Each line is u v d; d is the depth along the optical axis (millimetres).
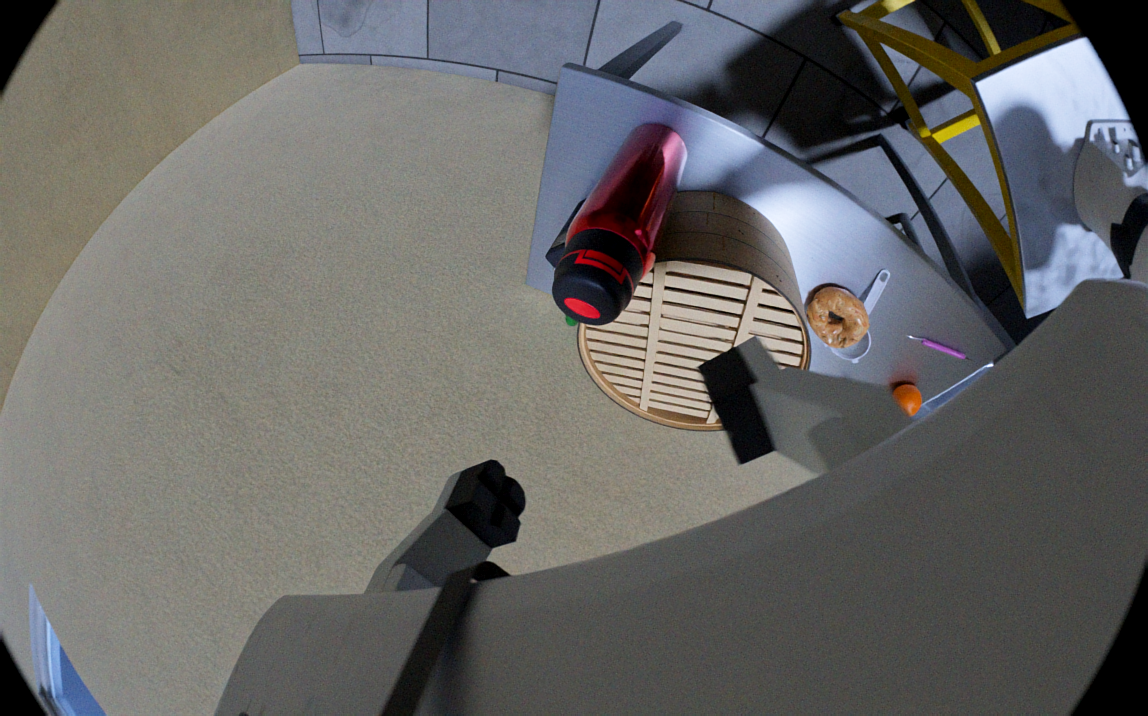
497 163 846
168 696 207
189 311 539
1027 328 753
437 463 517
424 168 805
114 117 427
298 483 461
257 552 398
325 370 547
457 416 553
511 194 796
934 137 502
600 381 474
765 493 570
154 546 337
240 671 51
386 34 984
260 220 669
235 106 932
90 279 499
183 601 317
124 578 280
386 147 833
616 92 339
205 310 548
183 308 539
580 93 354
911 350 421
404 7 875
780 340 345
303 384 529
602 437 575
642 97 334
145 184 689
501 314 646
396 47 1032
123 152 550
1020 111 107
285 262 627
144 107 537
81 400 377
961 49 329
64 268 463
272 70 1020
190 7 426
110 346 454
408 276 654
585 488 535
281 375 528
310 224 680
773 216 386
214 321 543
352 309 605
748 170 354
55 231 368
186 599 321
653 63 879
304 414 509
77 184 398
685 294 349
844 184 913
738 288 322
